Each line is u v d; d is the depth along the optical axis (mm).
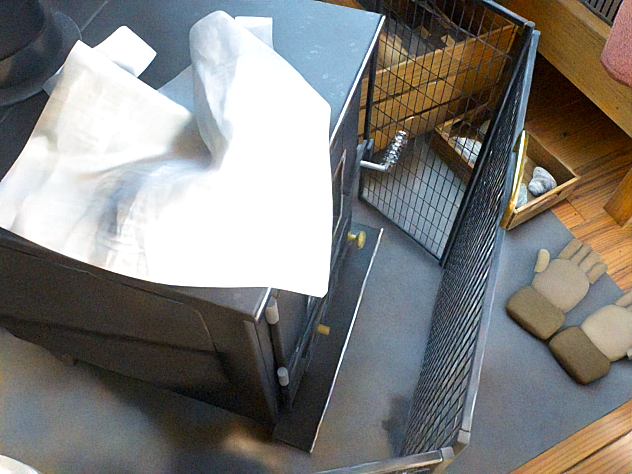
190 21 674
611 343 1077
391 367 1087
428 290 1179
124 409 1041
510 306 1134
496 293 1175
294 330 719
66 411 1038
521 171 512
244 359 629
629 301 1124
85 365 1087
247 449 1003
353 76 622
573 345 1082
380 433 1019
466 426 424
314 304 827
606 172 1364
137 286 495
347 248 1042
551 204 1290
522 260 1220
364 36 660
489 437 1015
